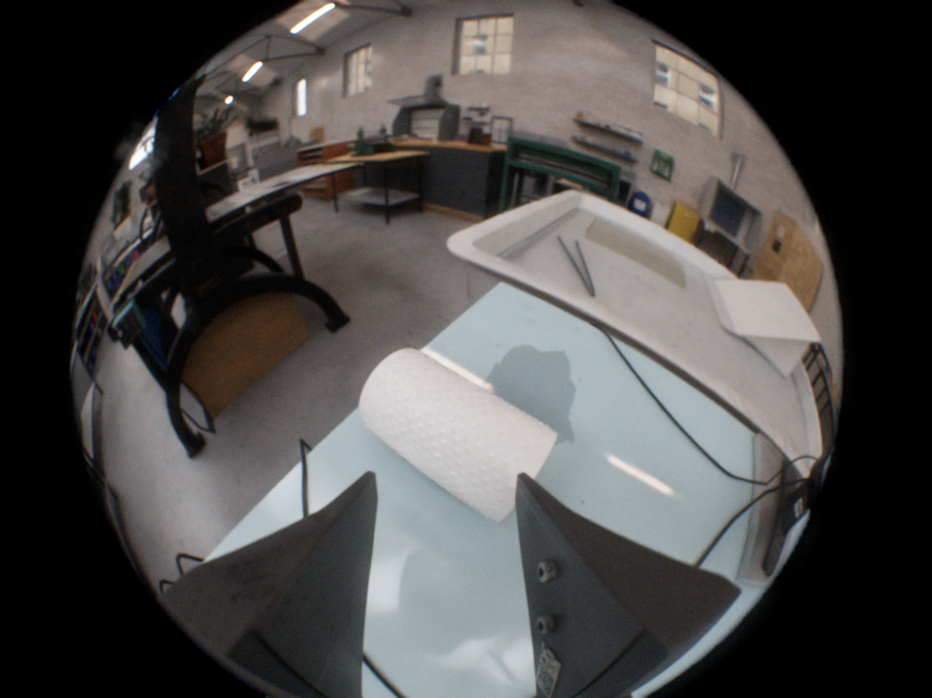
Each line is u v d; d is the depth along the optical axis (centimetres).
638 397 25.3
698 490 17.3
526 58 239.0
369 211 306.1
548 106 296.6
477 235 48.7
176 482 74.3
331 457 19.6
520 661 9.3
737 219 196.5
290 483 17.5
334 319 149.3
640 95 190.4
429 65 320.2
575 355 28.9
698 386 30.7
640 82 170.6
